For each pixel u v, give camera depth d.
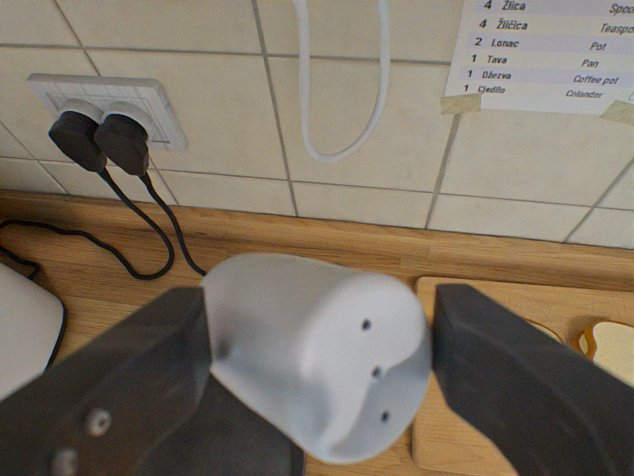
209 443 0.416
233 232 0.534
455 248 0.484
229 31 0.305
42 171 0.510
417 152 0.383
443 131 0.356
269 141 0.401
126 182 0.502
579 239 0.459
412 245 0.493
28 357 0.440
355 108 0.350
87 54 0.346
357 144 0.327
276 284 0.114
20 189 0.557
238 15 0.293
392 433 0.110
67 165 0.490
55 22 0.321
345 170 0.420
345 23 0.286
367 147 0.387
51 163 0.493
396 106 0.341
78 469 0.074
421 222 0.478
